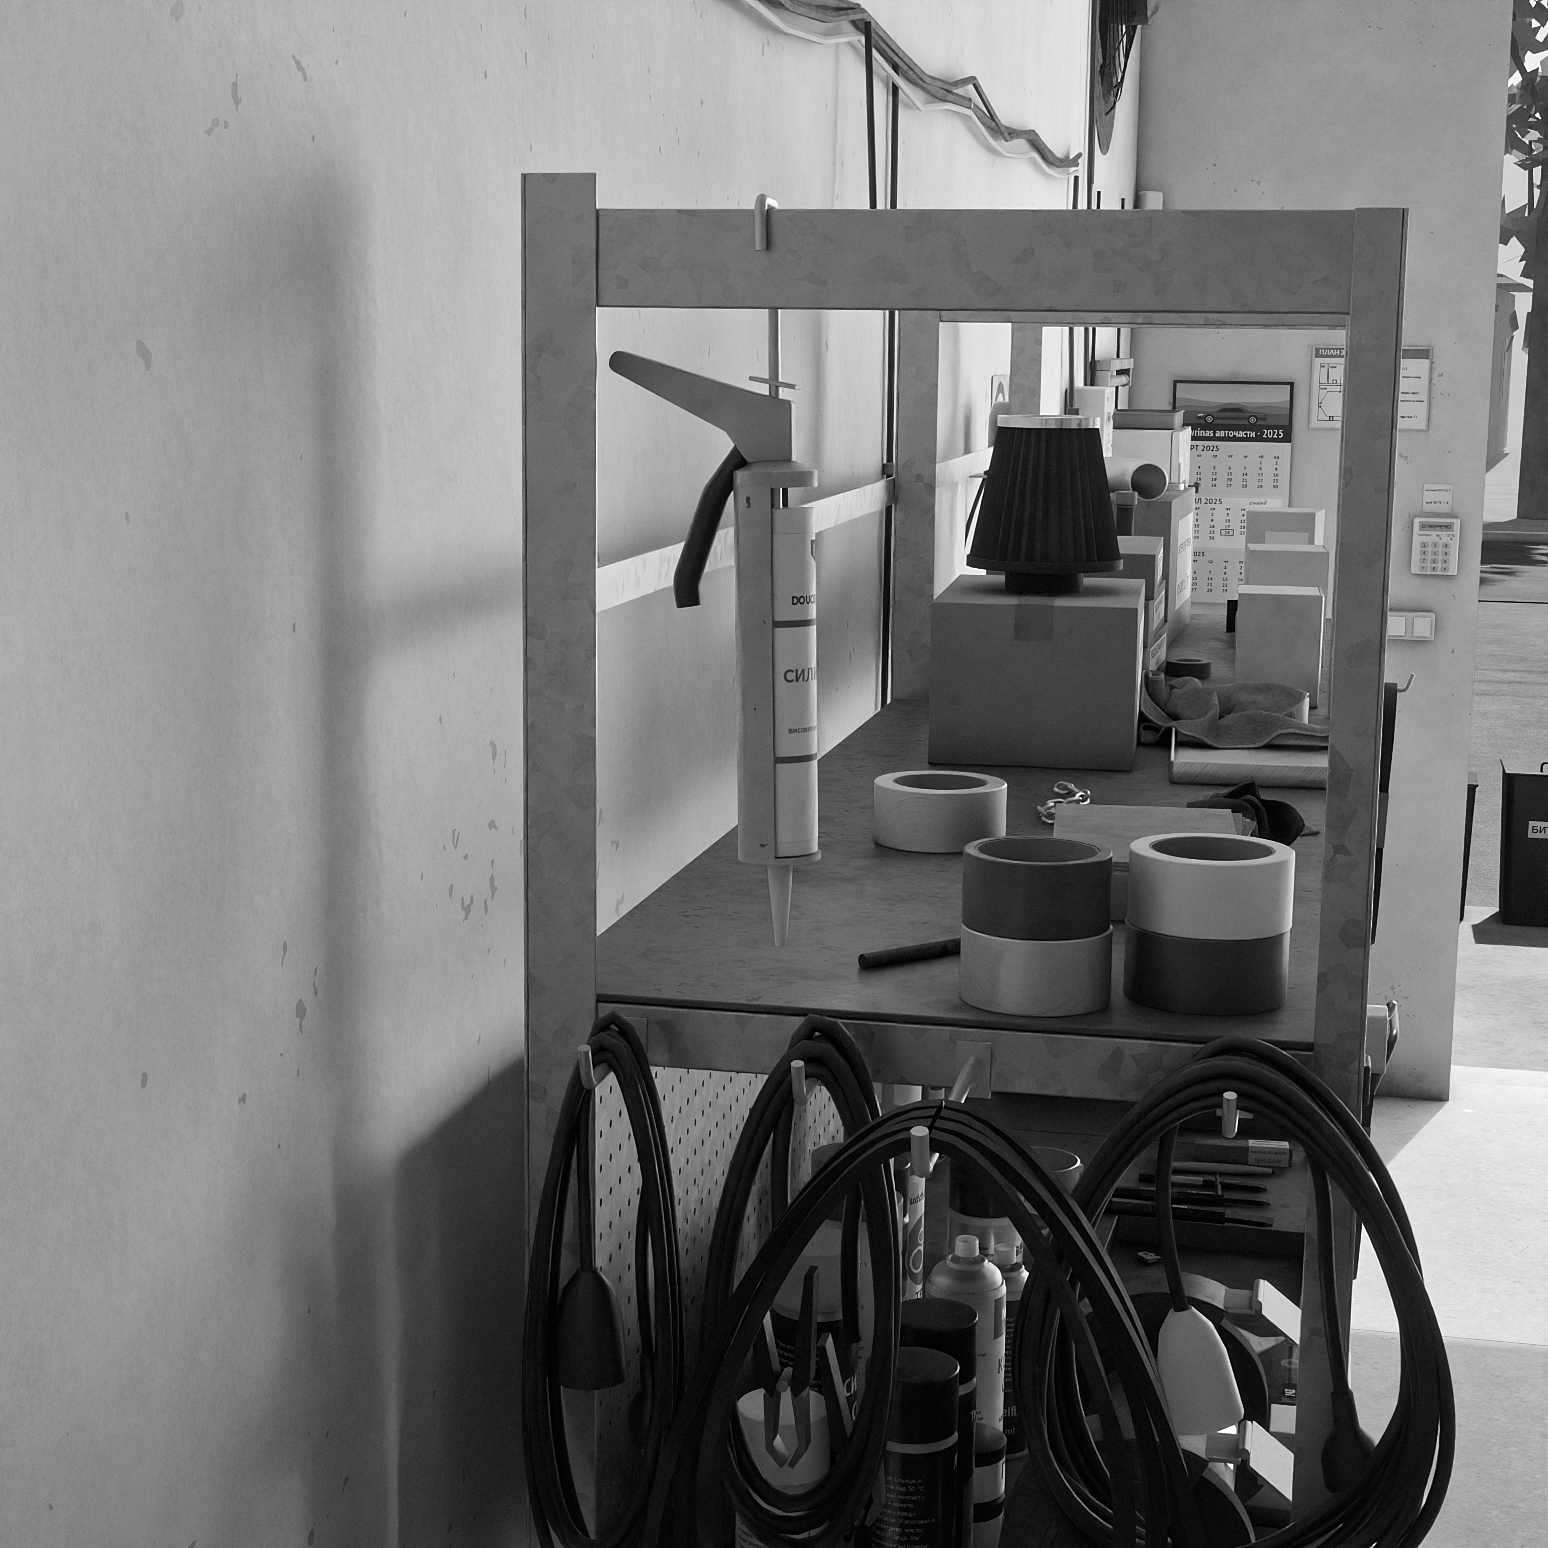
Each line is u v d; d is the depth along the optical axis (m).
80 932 1.201
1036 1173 1.459
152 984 1.278
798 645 1.580
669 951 1.752
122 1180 1.256
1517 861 9.241
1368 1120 3.961
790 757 1.586
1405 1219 1.504
